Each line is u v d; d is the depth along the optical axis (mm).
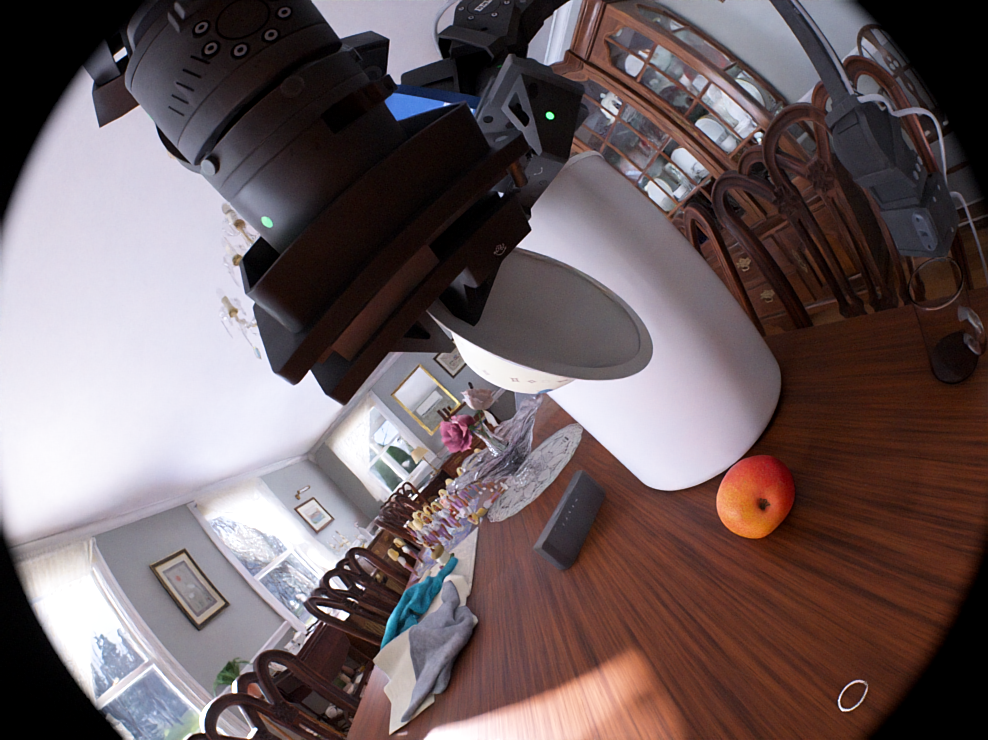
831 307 1067
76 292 450
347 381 91
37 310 278
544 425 1346
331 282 78
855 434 178
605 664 233
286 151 57
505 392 4605
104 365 729
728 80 740
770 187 426
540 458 1020
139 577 1001
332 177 68
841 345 251
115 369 806
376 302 89
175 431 1463
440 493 1157
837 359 248
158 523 1480
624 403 330
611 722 164
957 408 68
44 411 407
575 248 291
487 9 169
